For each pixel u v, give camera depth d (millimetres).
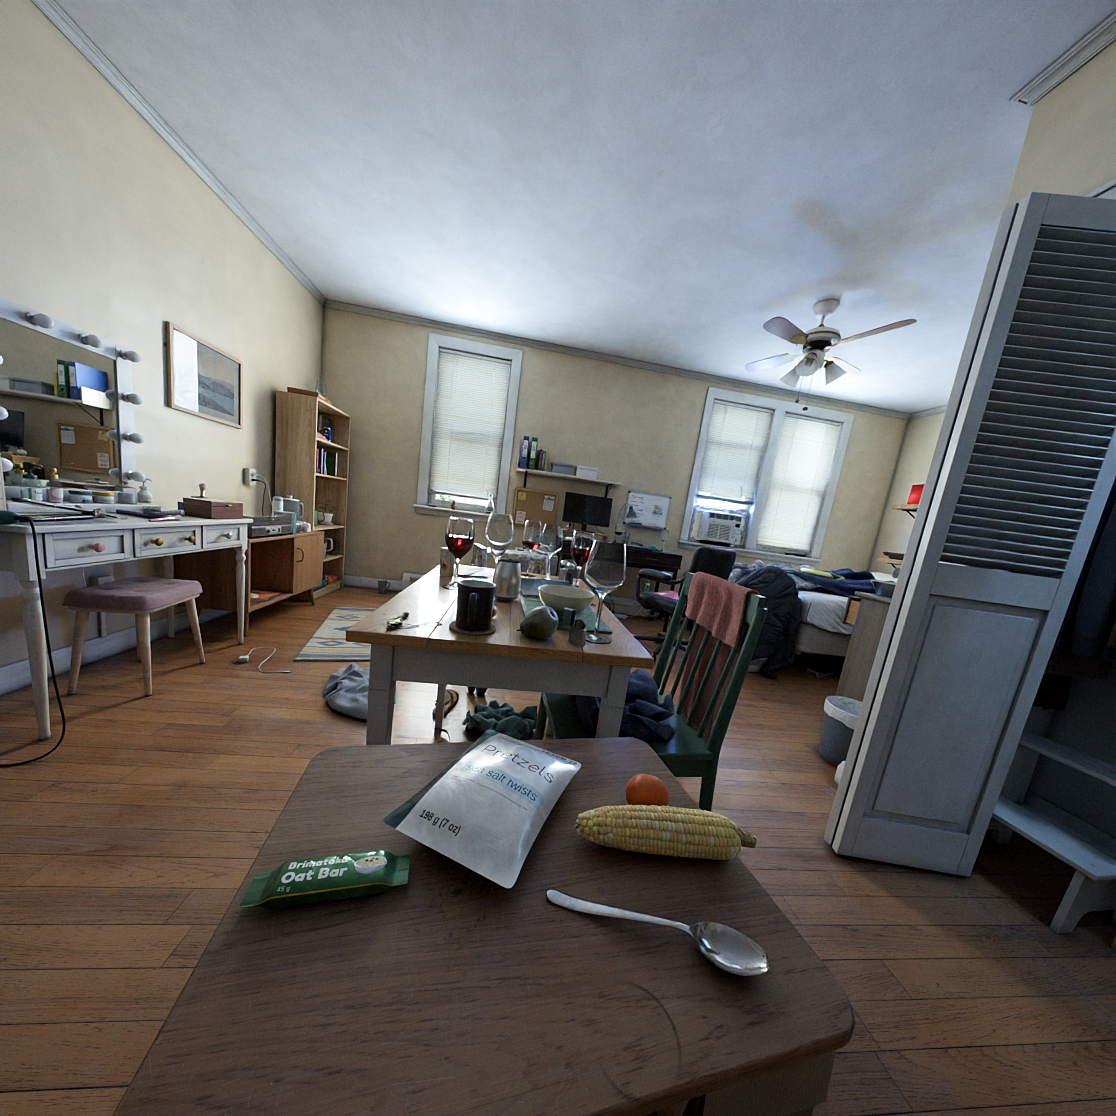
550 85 1487
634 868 396
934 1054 810
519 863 356
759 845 1305
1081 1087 789
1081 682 1561
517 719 1704
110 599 1561
